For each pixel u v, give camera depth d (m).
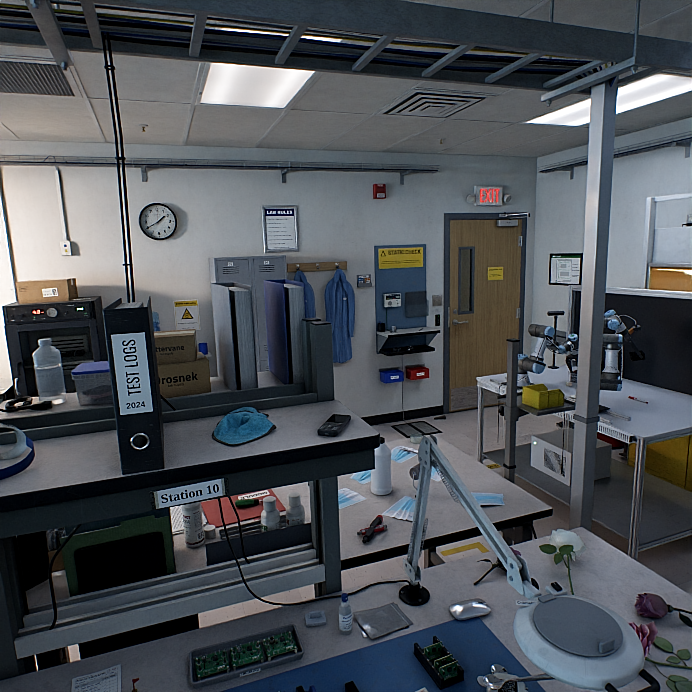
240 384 1.500
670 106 3.617
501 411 2.218
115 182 4.200
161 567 1.557
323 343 1.382
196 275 4.534
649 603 1.351
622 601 1.433
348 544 1.763
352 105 3.329
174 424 1.257
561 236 5.312
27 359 4.002
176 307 4.518
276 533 1.651
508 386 2.156
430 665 1.199
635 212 4.471
